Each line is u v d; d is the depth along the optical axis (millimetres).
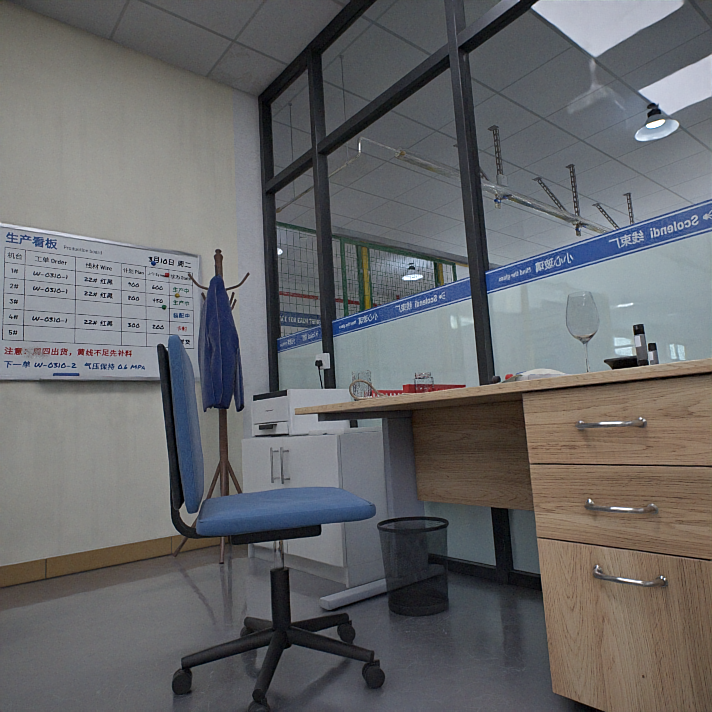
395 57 3534
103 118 3136
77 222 2964
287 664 1501
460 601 1937
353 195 5595
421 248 4765
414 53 3507
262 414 2802
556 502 1210
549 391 1234
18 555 2579
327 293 3140
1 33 2859
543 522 1233
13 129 2829
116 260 3054
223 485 2937
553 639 1203
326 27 3216
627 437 1095
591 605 1139
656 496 1048
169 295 3221
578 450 1175
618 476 1106
